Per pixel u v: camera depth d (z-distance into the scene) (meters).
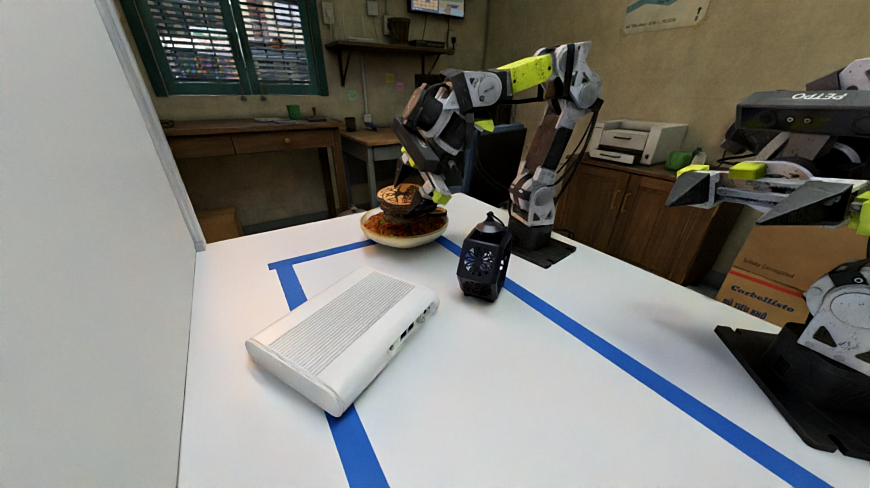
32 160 0.218
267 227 2.441
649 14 1.769
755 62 1.480
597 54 2.052
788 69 1.403
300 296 0.541
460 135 0.522
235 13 1.865
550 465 0.302
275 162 2.292
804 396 0.356
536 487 0.285
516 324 0.480
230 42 1.904
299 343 0.388
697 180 0.342
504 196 1.715
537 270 0.622
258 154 2.213
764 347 0.429
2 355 0.151
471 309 0.512
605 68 2.032
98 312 0.242
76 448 0.180
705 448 0.318
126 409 0.241
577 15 2.099
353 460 0.305
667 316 0.500
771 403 0.364
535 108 2.550
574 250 0.688
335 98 2.338
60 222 0.228
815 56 1.335
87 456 0.187
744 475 0.297
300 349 0.379
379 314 0.438
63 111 0.282
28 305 0.176
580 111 0.573
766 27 1.427
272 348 0.379
